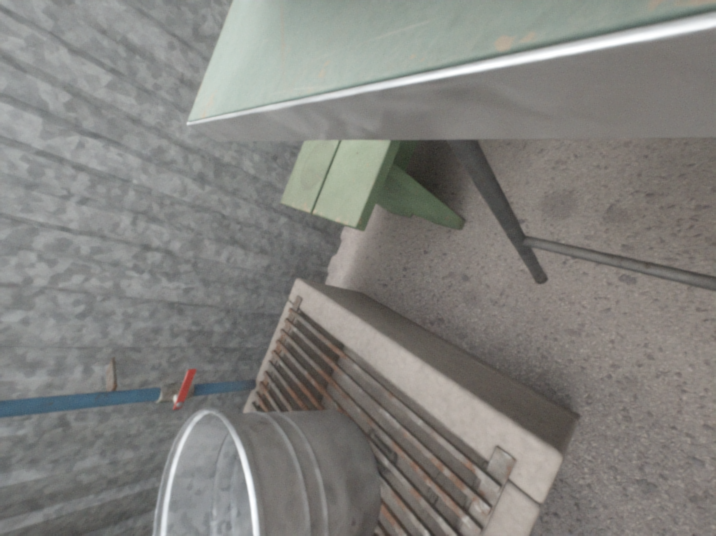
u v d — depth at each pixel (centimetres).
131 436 74.3
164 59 55.2
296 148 79.2
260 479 31.4
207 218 70.7
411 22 5.6
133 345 66.6
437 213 70.1
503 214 36.0
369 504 42.2
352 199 51.7
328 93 7.2
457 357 59.8
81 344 60.0
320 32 8.2
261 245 82.6
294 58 9.0
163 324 70.4
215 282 76.5
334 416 50.9
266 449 35.1
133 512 81.0
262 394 73.9
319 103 7.6
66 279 55.3
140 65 54.6
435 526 60.2
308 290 72.3
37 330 54.7
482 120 5.5
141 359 70.3
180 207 66.1
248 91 11.3
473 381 47.6
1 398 54.2
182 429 44.1
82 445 67.4
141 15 51.4
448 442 40.6
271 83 9.8
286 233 84.8
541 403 50.9
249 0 14.8
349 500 39.1
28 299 54.0
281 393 67.9
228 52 15.1
